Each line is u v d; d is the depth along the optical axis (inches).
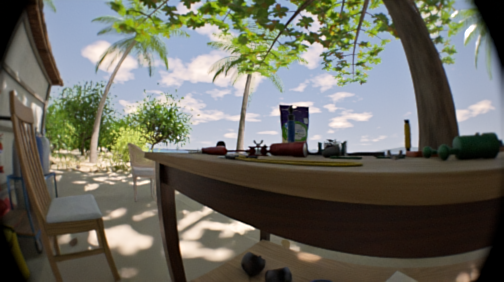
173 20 121.02
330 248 5.49
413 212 3.38
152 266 28.53
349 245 4.96
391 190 3.00
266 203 7.92
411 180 2.62
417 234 3.03
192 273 30.05
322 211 6.00
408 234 3.32
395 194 2.90
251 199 8.59
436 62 21.93
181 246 41.65
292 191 5.05
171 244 17.42
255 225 8.29
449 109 20.38
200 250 41.32
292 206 6.96
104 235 19.44
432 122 26.93
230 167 7.04
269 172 5.69
